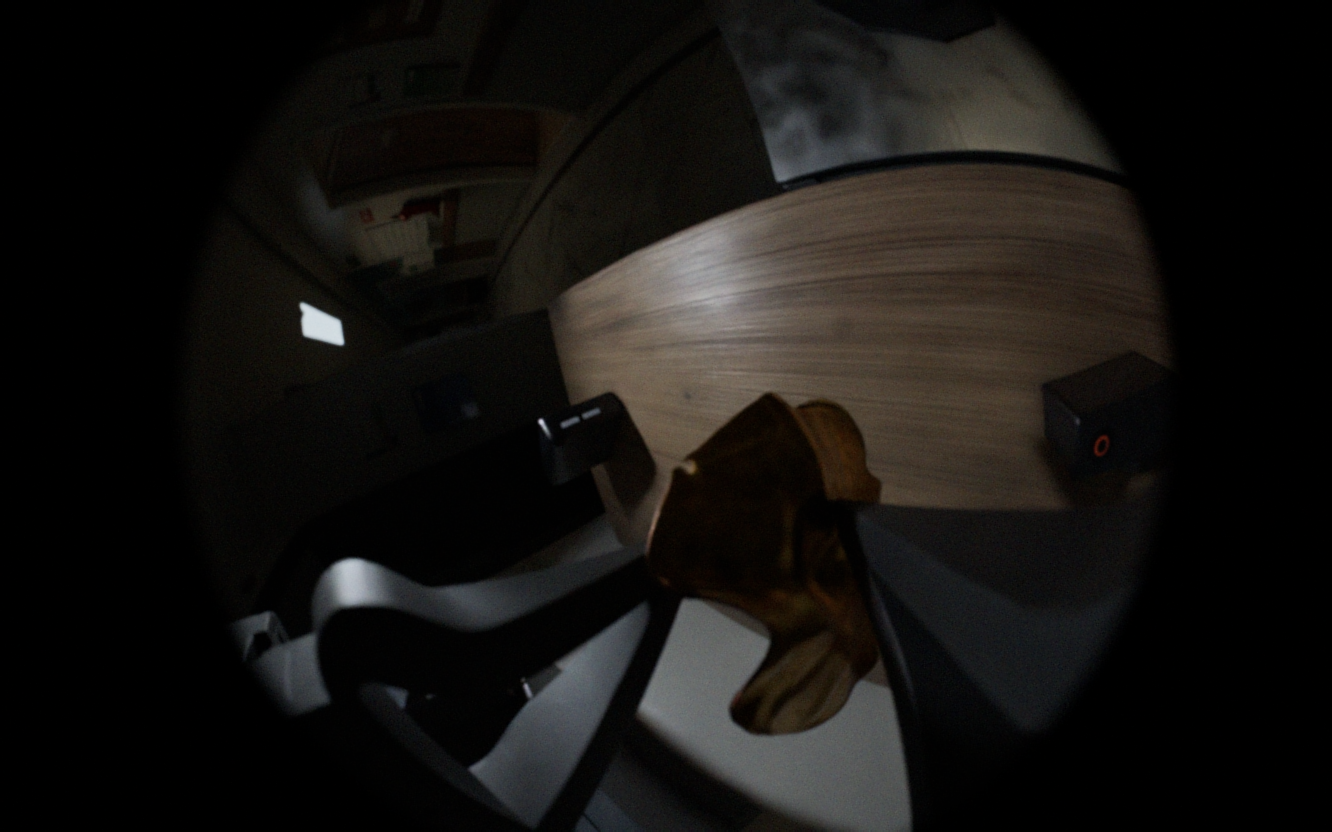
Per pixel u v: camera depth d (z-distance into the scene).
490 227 2.811
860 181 0.091
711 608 0.343
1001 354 0.070
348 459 0.728
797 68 0.139
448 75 0.486
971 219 0.061
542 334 1.451
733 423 0.057
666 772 0.114
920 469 0.115
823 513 0.053
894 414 0.121
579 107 1.271
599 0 0.370
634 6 0.452
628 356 0.273
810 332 0.143
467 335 1.160
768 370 0.171
